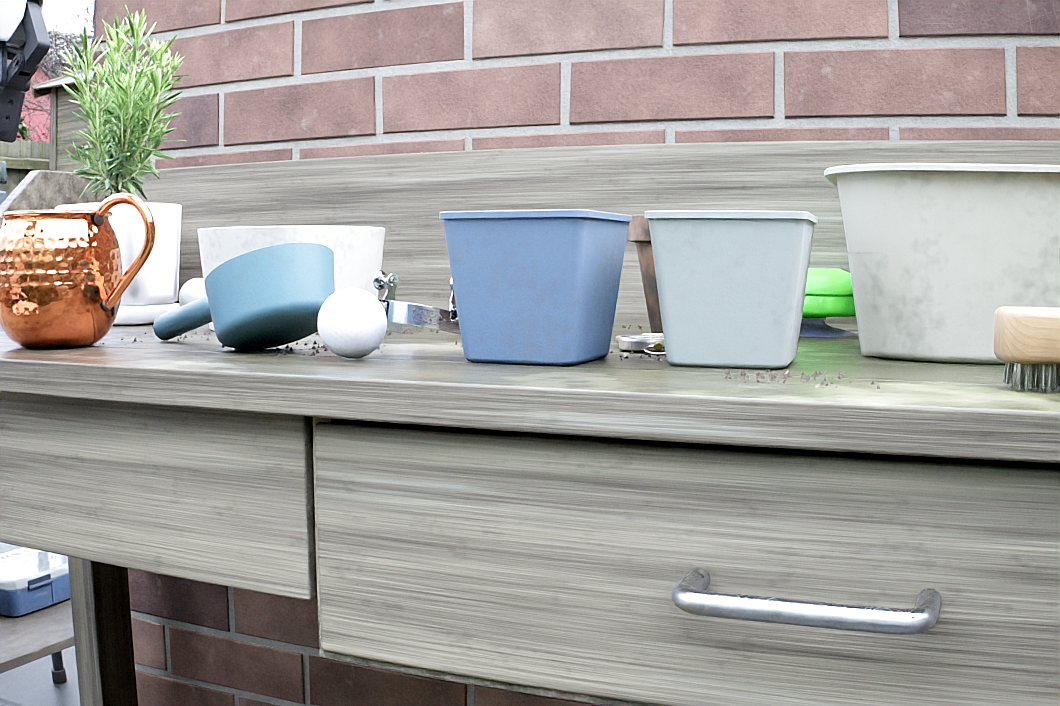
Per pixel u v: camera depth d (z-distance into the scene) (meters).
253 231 0.929
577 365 0.661
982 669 0.486
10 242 0.749
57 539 0.713
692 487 0.535
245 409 0.617
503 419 0.555
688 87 1.110
